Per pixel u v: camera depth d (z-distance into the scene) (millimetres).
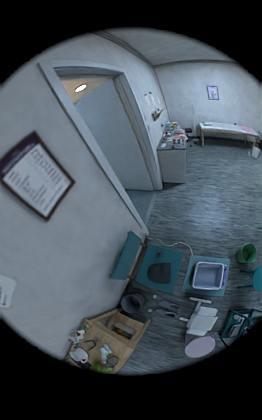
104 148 1681
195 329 370
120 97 893
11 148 195
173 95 2056
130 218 1067
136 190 2335
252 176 1353
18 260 240
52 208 394
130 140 1381
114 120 1175
